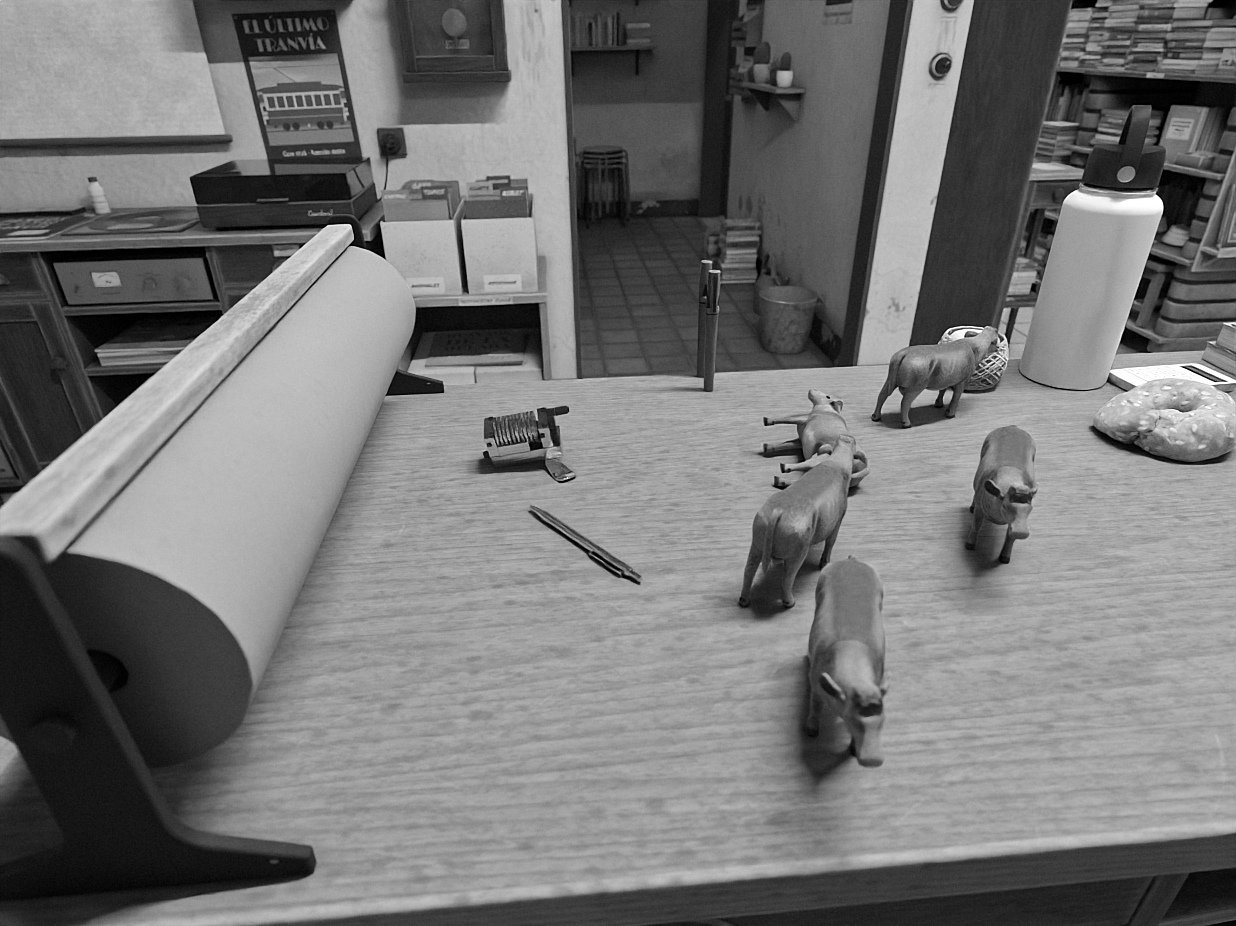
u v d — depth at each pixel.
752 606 0.528
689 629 0.508
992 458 0.561
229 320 0.488
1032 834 0.375
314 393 0.488
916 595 0.536
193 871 0.352
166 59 2.329
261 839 0.356
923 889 0.377
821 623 0.412
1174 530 0.602
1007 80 2.749
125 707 0.340
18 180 2.487
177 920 0.343
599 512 0.636
